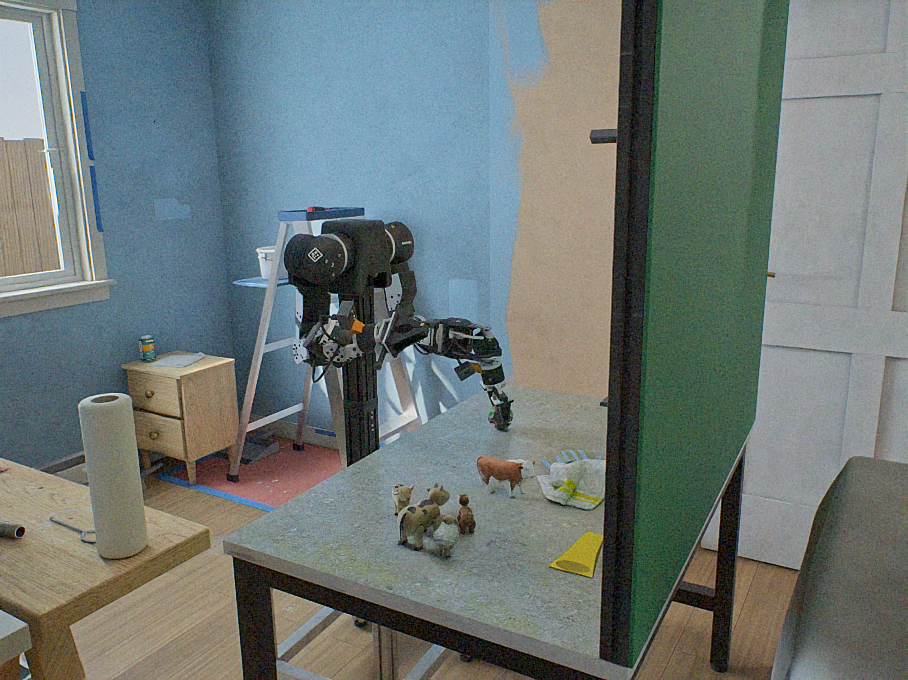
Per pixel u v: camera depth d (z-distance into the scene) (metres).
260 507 3.068
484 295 3.089
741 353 1.559
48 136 3.043
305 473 3.405
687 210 0.984
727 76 1.131
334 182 3.373
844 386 2.350
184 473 3.425
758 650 2.123
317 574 1.225
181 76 3.492
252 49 3.463
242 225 3.726
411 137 3.117
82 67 3.074
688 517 1.212
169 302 3.566
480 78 2.902
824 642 0.847
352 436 1.832
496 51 2.845
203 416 3.276
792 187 2.309
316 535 1.336
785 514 2.509
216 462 3.548
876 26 2.117
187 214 3.602
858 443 2.351
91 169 3.140
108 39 3.159
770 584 2.454
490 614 1.093
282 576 1.283
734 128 1.227
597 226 2.779
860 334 2.285
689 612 2.308
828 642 0.846
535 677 1.061
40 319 3.032
